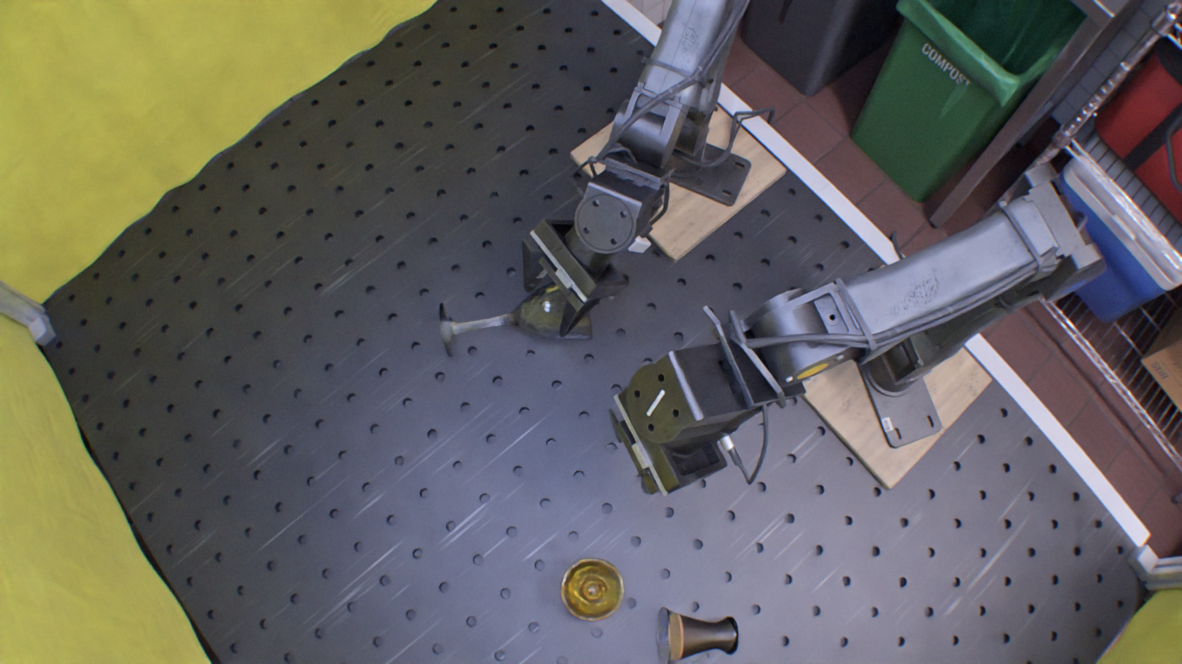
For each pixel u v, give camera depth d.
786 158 1.069
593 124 1.084
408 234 1.035
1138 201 1.424
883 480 0.917
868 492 0.925
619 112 0.765
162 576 1.082
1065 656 0.853
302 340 0.991
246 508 0.925
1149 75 1.166
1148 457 1.742
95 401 0.968
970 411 0.954
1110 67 1.604
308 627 0.882
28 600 0.594
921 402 0.935
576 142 1.075
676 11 0.717
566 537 0.914
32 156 0.822
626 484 0.933
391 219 1.042
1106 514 0.907
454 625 0.884
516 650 0.875
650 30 1.139
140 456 0.945
